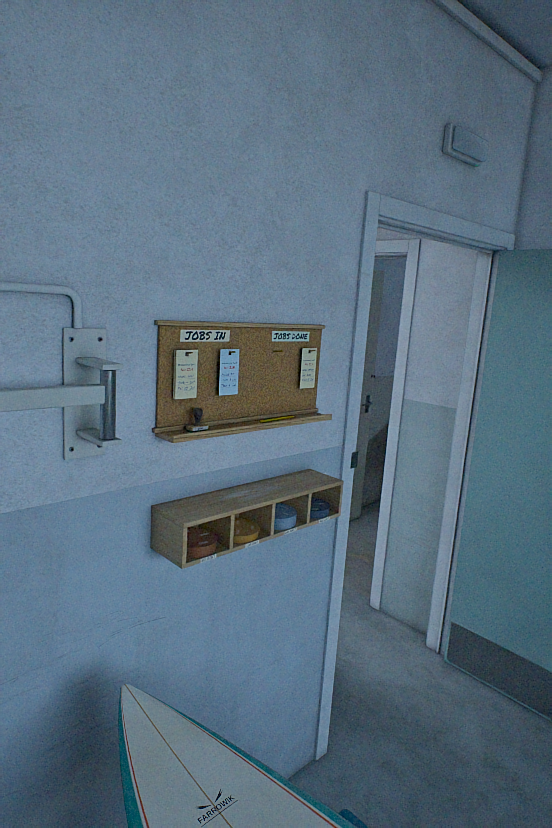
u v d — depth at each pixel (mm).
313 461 1884
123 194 1253
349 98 1688
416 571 3145
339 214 1751
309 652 2071
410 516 3143
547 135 2457
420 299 2982
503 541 2606
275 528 1622
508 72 2293
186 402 1462
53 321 1197
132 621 1486
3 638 1248
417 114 1930
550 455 2417
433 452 3002
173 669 1618
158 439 1438
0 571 1216
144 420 1398
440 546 2909
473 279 2669
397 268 4791
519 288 2457
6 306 1126
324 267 1748
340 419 1945
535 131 2491
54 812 1426
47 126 1117
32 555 1260
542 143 2475
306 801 1068
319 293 1754
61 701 1381
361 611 3327
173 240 1362
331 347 1842
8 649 1261
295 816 1028
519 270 2450
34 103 1093
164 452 1458
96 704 1455
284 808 1040
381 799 2062
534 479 2476
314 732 2194
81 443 1282
